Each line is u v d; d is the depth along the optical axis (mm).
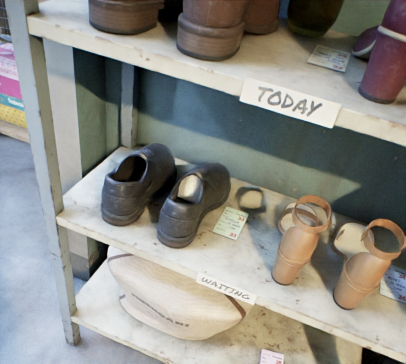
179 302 813
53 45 721
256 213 797
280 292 651
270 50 506
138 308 937
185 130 859
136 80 804
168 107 839
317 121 419
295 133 768
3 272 1194
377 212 809
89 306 975
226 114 798
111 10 447
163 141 900
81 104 804
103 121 915
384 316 644
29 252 1266
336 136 741
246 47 501
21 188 1490
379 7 591
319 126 741
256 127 791
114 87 858
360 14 606
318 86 436
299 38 565
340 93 430
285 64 474
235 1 413
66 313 940
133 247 681
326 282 683
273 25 559
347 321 626
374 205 801
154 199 784
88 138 880
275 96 419
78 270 1189
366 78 421
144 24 482
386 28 381
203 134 848
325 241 763
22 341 1039
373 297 672
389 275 715
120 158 874
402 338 616
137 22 469
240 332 980
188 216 649
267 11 534
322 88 433
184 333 905
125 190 663
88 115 845
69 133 846
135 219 725
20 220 1365
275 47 518
